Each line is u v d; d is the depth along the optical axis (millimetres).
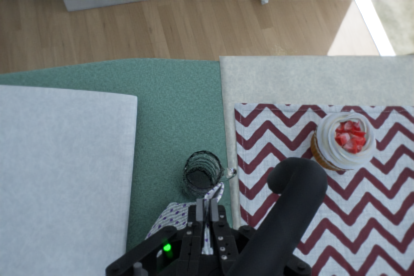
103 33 1454
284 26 1572
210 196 303
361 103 440
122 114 380
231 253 205
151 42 1467
